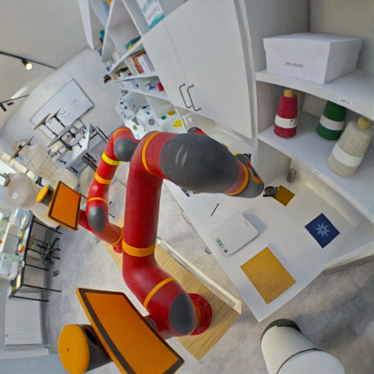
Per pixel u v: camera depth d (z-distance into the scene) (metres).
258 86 0.348
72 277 2.058
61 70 2.374
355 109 0.165
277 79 0.272
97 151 4.141
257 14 0.184
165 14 0.365
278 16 0.191
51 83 2.459
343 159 0.274
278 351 0.596
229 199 0.884
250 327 1.067
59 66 2.276
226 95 0.458
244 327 1.085
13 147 2.735
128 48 0.937
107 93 3.146
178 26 0.333
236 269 0.691
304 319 0.931
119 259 0.951
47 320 1.834
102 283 1.800
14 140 2.775
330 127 0.334
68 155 1.949
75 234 2.538
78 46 1.943
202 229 0.856
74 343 0.151
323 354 0.395
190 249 1.614
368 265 0.862
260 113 0.429
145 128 1.344
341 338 0.721
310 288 1.025
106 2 0.571
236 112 0.484
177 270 0.783
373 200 0.249
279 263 0.619
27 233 1.964
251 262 0.670
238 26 0.212
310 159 0.372
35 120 2.816
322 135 0.375
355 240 0.399
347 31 0.144
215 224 0.842
